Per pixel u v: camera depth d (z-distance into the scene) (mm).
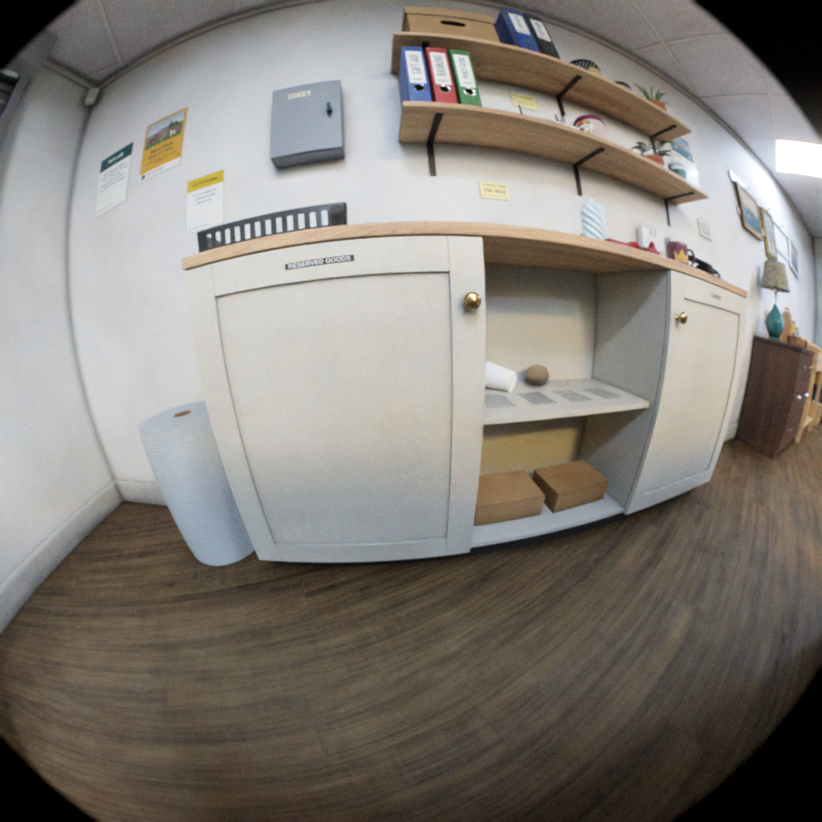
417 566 785
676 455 671
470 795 170
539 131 528
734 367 568
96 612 461
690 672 219
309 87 530
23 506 482
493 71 511
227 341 536
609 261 565
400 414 595
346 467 632
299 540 703
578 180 692
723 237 688
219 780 163
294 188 716
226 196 706
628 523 775
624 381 744
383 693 418
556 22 359
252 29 417
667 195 636
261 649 510
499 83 570
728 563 420
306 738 305
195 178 670
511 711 334
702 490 783
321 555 712
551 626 513
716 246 714
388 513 676
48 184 429
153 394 911
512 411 659
